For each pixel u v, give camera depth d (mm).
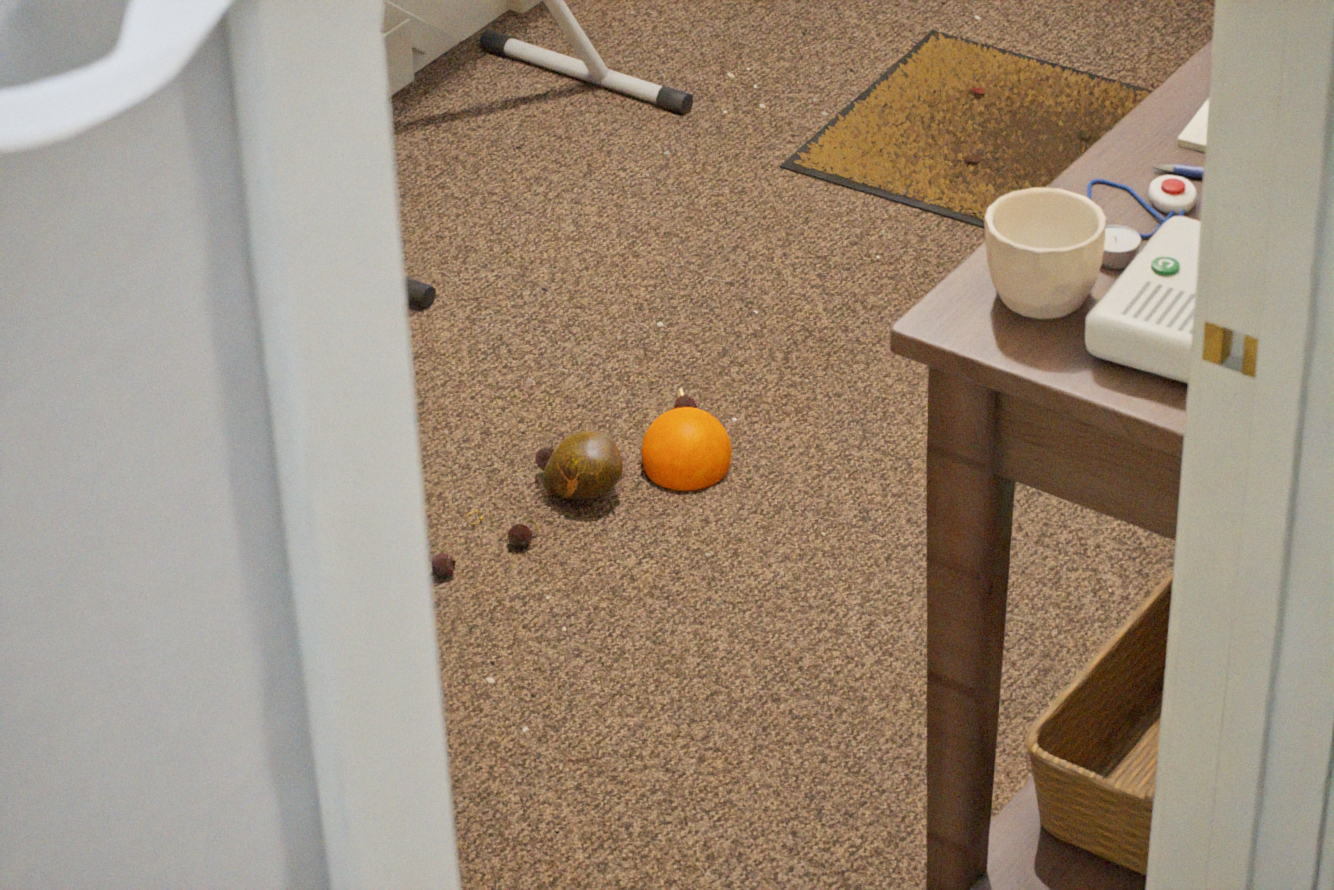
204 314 1029
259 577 1100
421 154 4246
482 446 3728
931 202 4107
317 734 1150
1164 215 2626
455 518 3621
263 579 1103
